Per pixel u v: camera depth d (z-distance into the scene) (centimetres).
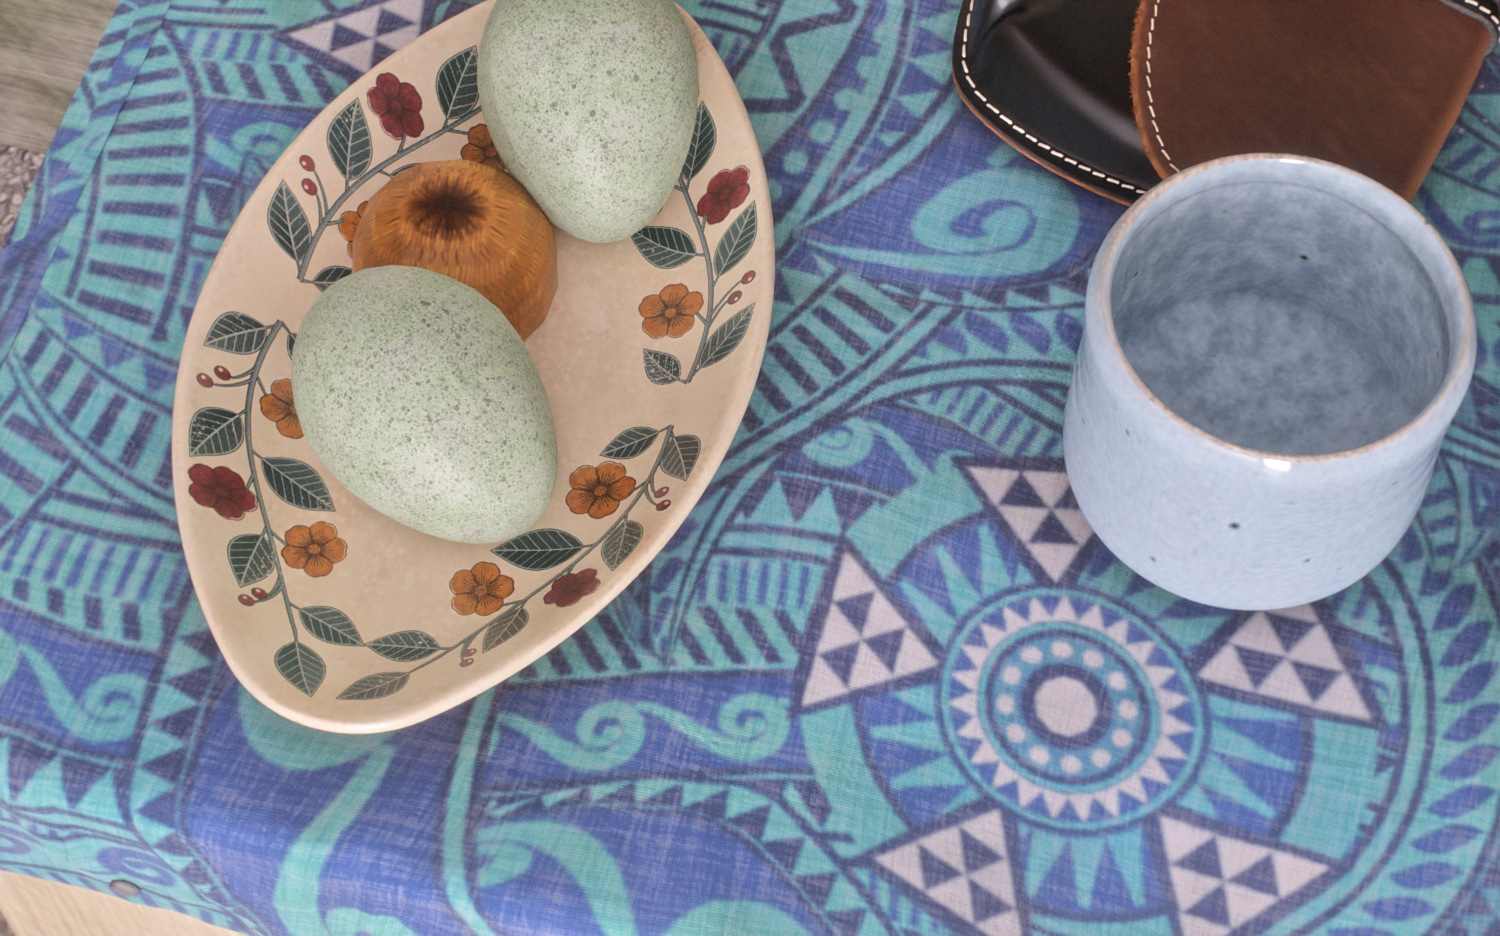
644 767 75.6
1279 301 79.2
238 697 76.7
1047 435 80.4
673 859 74.4
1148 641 77.4
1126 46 82.6
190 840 75.6
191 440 77.3
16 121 189.6
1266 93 82.1
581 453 79.2
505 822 75.0
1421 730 76.1
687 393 79.4
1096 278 72.4
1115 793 75.3
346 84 86.3
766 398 81.1
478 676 73.8
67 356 81.8
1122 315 77.2
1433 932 73.4
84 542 79.0
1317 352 79.3
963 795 75.3
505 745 76.0
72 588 78.3
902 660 77.2
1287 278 78.2
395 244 78.8
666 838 74.7
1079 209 84.0
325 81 86.4
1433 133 82.6
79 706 76.6
